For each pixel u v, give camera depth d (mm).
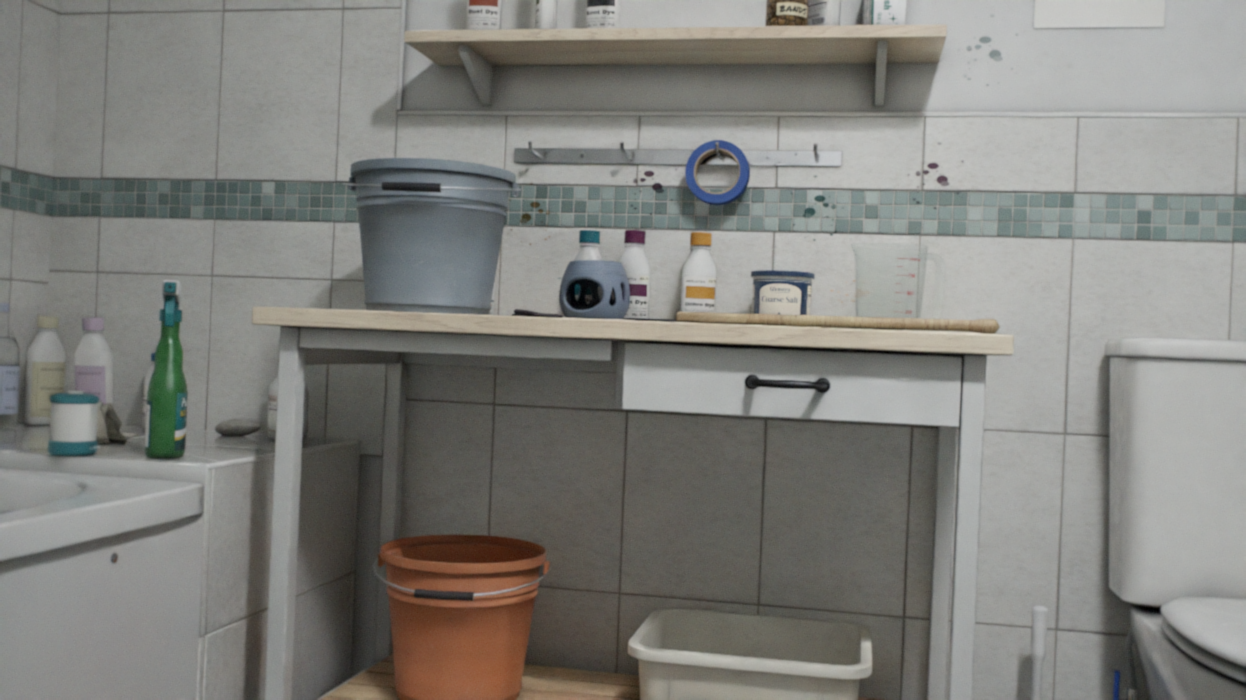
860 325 1583
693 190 2058
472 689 1821
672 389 1632
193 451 1884
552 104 2170
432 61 2216
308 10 2256
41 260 2335
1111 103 1980
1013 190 2000
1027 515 1992
